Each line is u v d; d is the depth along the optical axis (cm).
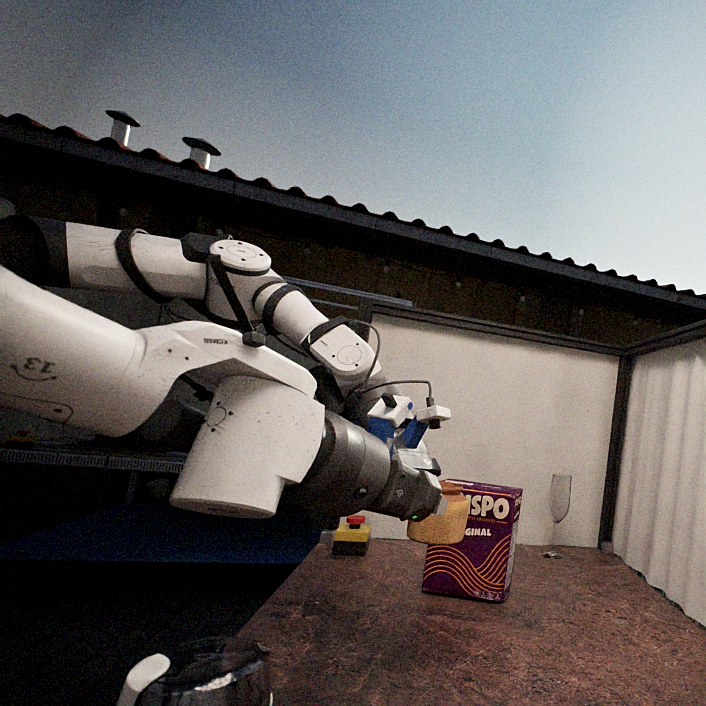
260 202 320.8
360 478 42.3
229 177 331.0
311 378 38.5
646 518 117.9
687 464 101.4
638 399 132.3
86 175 321.8
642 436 124.7
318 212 331.1
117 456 221.3
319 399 68.8
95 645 190.2
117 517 284.3
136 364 27.2
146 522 281.9
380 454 45.3
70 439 253.1
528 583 99.2
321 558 98.6
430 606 81.7
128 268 63.9
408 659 63.9
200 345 30.6
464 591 86.0
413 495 50.3
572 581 103.9
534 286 435.3
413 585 90.2
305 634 67.1
